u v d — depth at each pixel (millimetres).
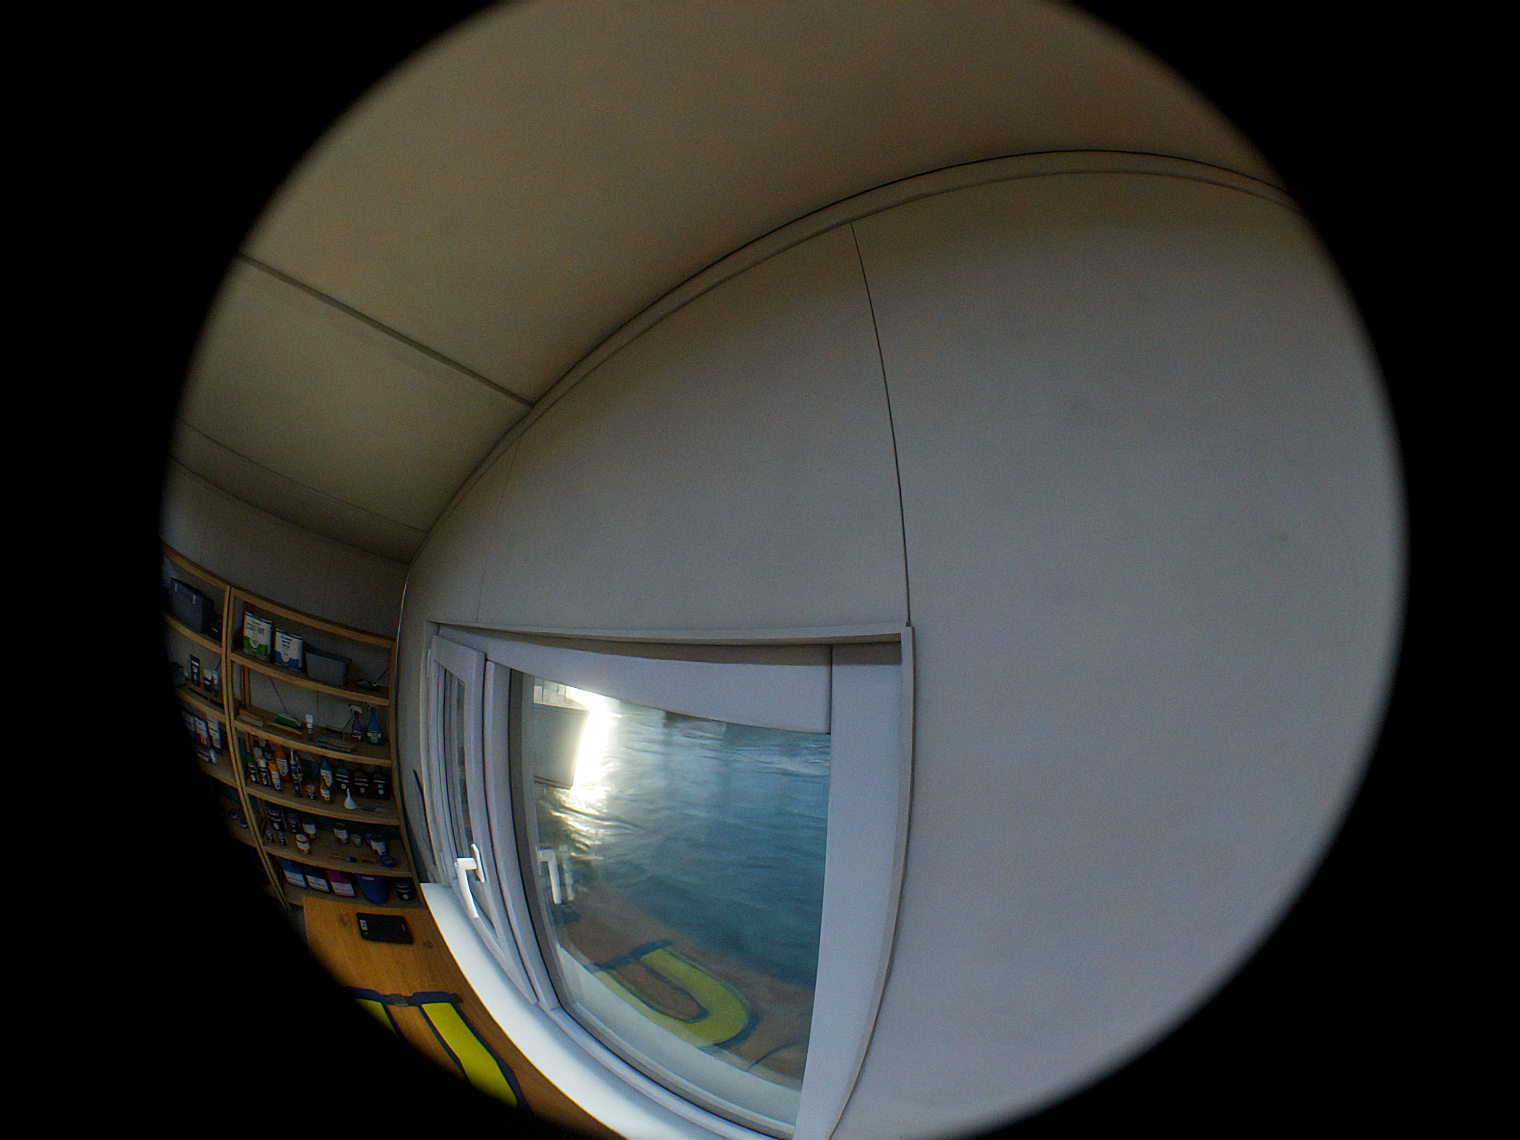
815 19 65
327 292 151
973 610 124
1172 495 90
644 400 290
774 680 203
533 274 283
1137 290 104
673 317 319
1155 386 98
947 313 161
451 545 677
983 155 166
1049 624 108
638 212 241
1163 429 95
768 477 192
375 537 1182
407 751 879
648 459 258
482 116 85
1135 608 92
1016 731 104
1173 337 93
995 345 143
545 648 353
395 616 1590
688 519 215
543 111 111
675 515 223
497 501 482
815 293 218
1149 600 89
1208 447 82
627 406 305
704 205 243
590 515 283
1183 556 84
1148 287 100
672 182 215
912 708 122
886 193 212
